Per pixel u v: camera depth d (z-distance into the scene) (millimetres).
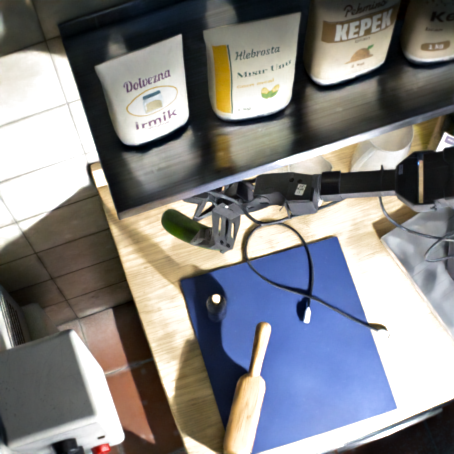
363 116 1192
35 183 1658
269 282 1634
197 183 1153
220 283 1640
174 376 1572
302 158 1185
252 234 1682
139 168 1164
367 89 1209
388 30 1121
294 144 1175
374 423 1530
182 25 1258
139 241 1679
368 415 1533
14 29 1197
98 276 2258
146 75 1040
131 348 2490
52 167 1625
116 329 2513
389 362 1576
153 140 1169
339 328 1601
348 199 1709
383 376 1562
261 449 1513
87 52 1241
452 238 1495
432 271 1629
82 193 1775
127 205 1142
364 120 1189
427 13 1100
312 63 1166
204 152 1172
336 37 1090
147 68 1037
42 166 1606
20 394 1241
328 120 1189
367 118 1190
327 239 1672
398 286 1635
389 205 1703
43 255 1999
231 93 1112
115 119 1104
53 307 2358
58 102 1423
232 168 1162
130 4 1234
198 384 1566
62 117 1472
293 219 1693
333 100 1202
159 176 1158
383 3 1062
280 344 1590
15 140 1483
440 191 1290
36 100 1392
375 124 1186
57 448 1269
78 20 1224
